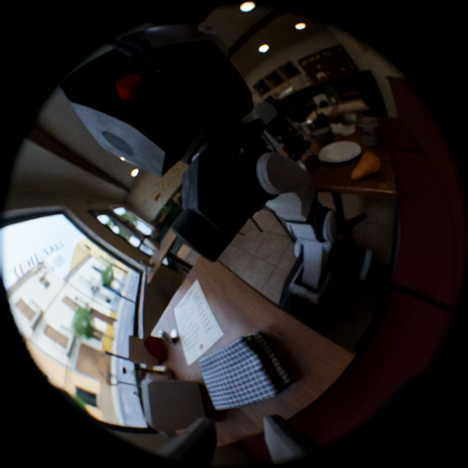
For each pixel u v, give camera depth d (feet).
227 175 0.642
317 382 0.368
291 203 1.079
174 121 0.374
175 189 19.145
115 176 8.510
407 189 0.856
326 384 0.324
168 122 0.360
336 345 0.464
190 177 0.666
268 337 0.784
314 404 0.510
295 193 0.914
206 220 0.684
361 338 1.292
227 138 0.588
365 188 0.807
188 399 0.546
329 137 1.397
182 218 0.702
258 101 12.585
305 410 0.497
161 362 1.220
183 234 0.658
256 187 0.788
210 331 1.136
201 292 1.601
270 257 4.299
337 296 1.897
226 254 6.039
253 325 0.922
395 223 1.618
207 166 0.575
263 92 10.598
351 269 1.949
